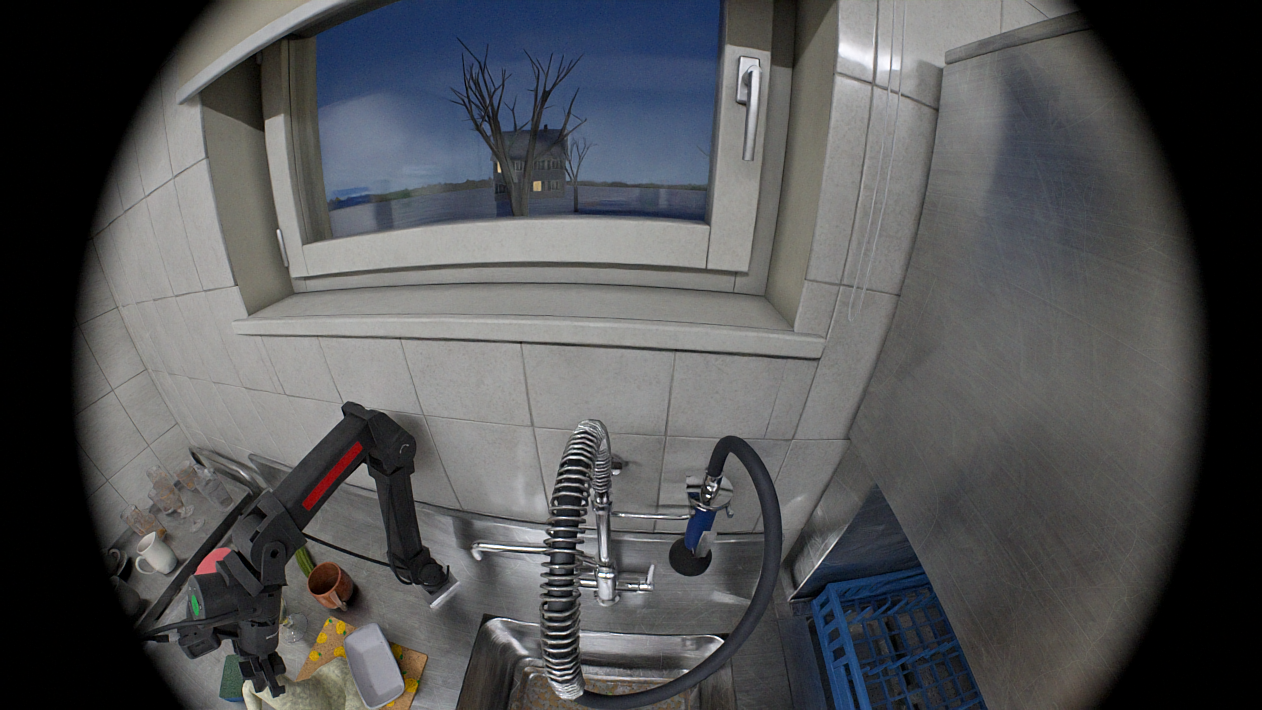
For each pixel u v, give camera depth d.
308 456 0.334
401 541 0.456
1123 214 0.089
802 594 0.601
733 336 0.408
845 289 0.390
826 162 0.315
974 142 0.209
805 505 0.601
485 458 0.557
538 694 0.595
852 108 0.279
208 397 0.549
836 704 0.403
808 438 0.513
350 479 0.636
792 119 0.389
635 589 0.591
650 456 0.538
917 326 0.333
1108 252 0.105
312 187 0.461
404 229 0.474
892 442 0.369
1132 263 0.089
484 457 0.556
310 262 0.488
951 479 0.261
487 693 0.497
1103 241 0.108
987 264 0.224
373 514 0.655
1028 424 0.180
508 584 0.629
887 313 0.402
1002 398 0.210
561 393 0.481
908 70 0.242
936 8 0.192
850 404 0.478
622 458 0.542
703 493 0.390
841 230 0.353
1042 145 0.138
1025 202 0.170
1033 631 0.126
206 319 0.424
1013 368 0.199
